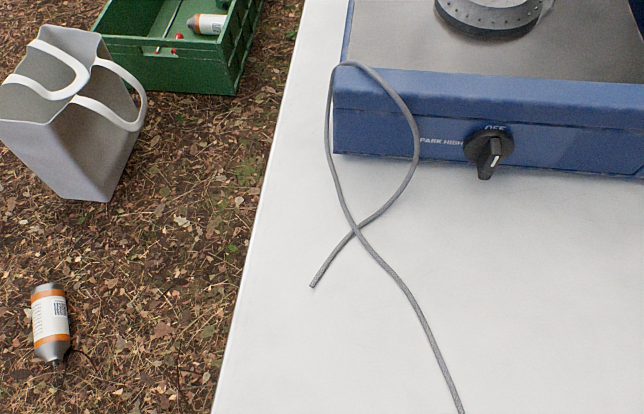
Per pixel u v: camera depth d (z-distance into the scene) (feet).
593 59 1.116
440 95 0.990
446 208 1.175
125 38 3.997
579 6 1.228
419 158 1.205
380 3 1.262
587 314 1.015
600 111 0.963
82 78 3.203
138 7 4.786
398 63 1.129
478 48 1.150
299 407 0.930
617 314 1.014
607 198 1.176
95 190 3.705
